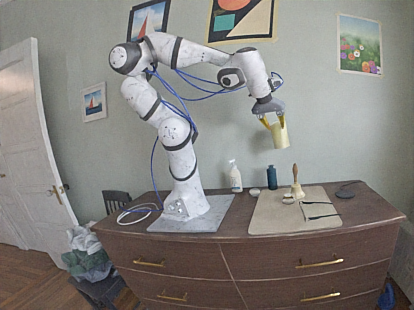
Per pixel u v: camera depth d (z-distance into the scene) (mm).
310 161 952
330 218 592
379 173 1071
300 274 571
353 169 1022
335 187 900
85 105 478
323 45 798
